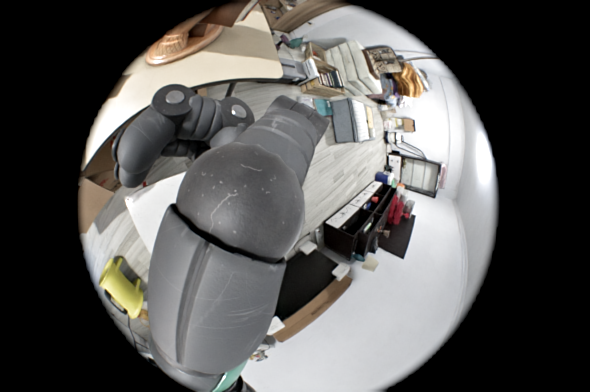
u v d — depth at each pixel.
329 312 1.032
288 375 0.410
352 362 0.412
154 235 0.410
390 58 0.509
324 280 1.105
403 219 1.858
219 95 0.616
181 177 0.457
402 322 0.554
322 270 1.215
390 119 2.265
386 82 1.059
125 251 0.392
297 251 1.561
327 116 1.214
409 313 0.592
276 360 0.595
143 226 0.362
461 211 0.969
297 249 1.549
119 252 0.337
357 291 1.153
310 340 0.781
